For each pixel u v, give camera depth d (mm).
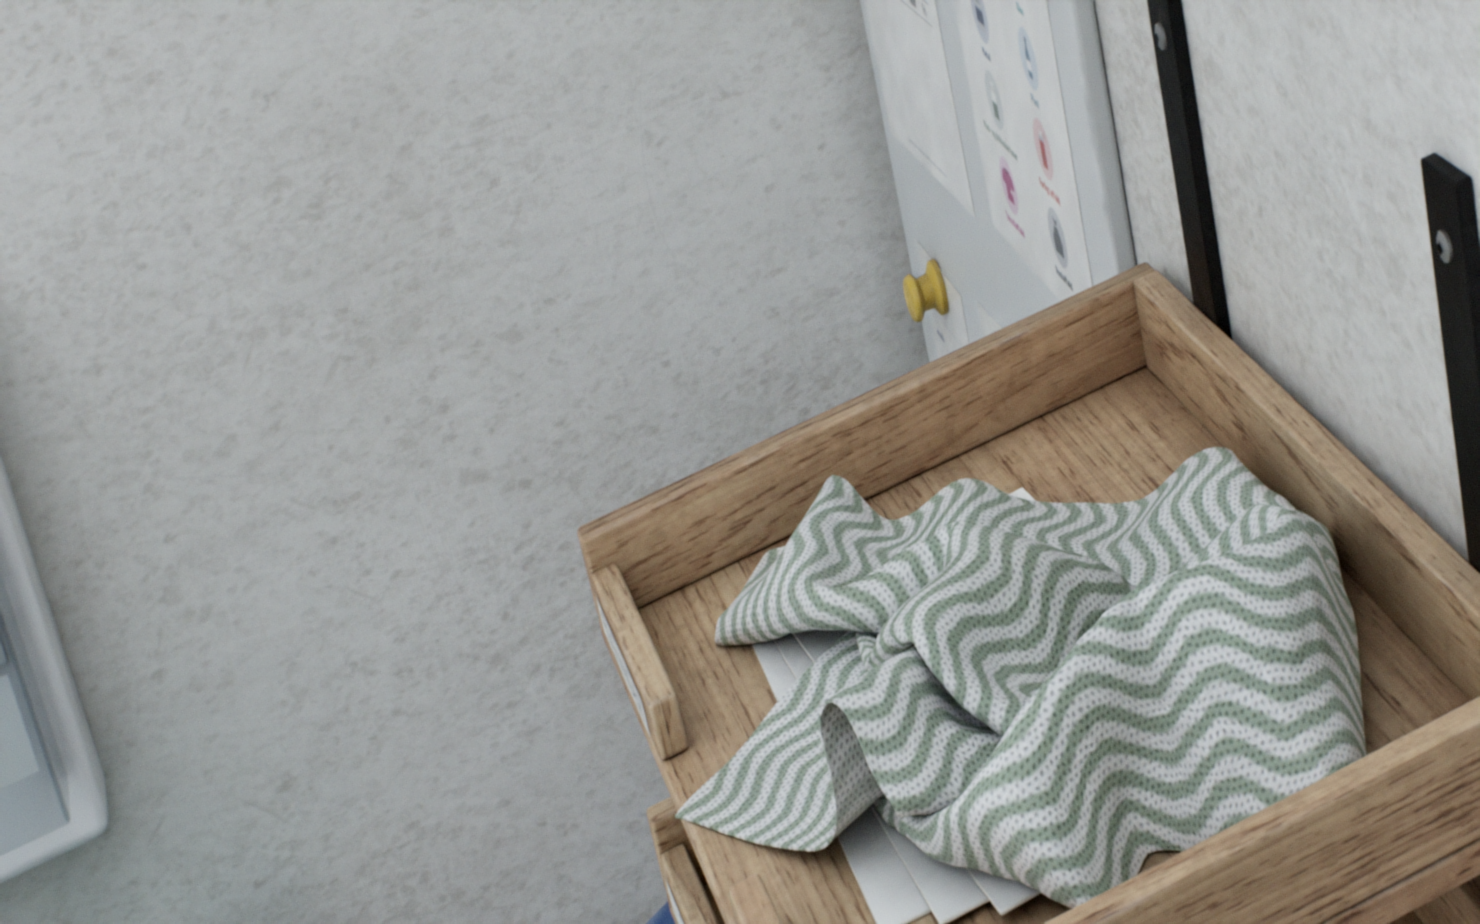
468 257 1509
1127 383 1161
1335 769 862
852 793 920
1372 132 913
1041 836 865
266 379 1489
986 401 1146
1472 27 819
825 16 1540
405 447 1527
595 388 1555
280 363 1489
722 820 977
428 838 1597
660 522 1111
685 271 1554
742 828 969
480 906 1621
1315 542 920
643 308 1551
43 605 1448
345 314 1494
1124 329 1158
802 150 1558
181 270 1457
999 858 879
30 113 1409
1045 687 878
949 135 1407
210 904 1563
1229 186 1061
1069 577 964
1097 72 1167
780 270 1573
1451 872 856
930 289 1508
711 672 1064
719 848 966
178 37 1423
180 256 1455
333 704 1554
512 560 1567
